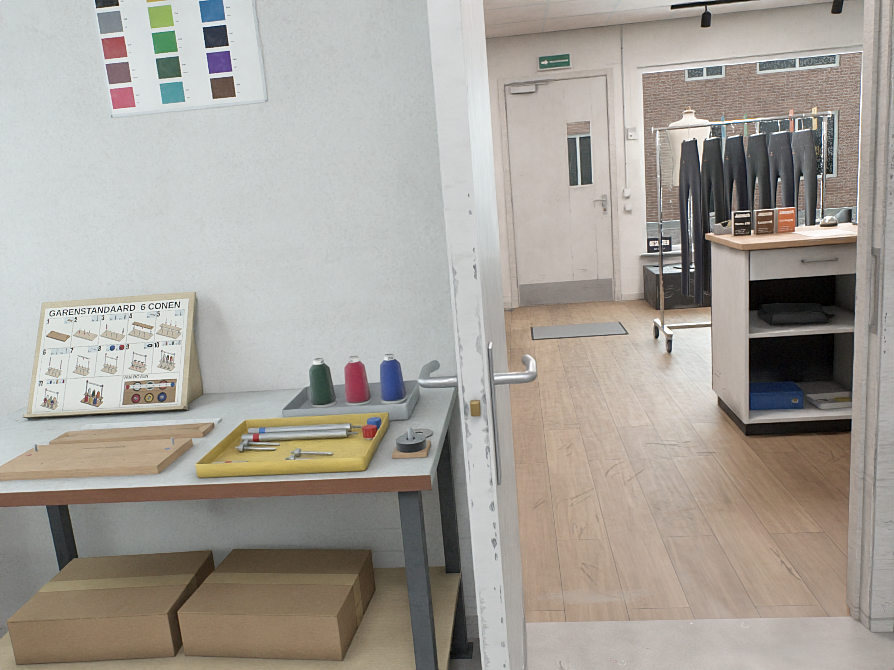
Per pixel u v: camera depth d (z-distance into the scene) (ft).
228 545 7.073
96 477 4.783
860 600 6.723
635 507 9.419
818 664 6.235
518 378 3.257
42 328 6.536
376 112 6.092
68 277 6.650
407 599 6.225
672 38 22.731
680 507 9.314
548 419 13.126
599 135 23.539
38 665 5.739
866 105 5.939
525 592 7.695
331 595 5.664
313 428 5.238
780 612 6.991
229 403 6.288
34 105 6.348
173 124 6.270
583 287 24.601
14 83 6.324
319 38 6.011
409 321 6.440
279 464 4.531
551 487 10.242
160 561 6.446
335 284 6.432
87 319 6.504
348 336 6.521
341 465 4.494
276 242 6.403
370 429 4.991
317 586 5.812
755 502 9.277
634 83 23.108
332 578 5.912
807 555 7.947
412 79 6.010
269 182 6.298
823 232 11.307
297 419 5.399
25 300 6.736
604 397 14.132
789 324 11.490
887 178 5.793
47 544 7.259
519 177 24.047
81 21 6.161
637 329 19.894
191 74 6.157
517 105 23.580
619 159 23.630
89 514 7.144
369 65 6.019
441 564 6.904
